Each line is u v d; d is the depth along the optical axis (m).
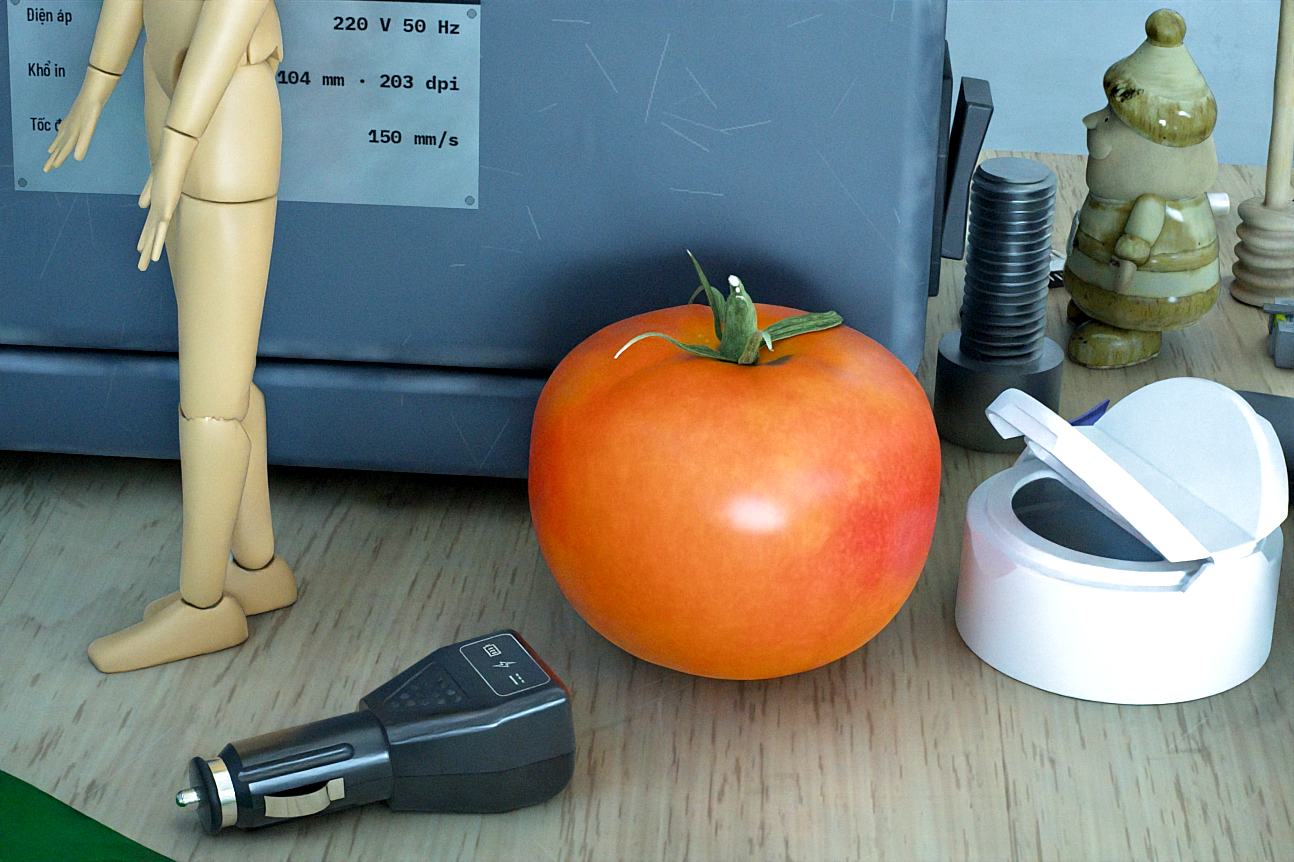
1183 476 0.579
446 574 0.605
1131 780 0.534
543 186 0.596
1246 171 0.869
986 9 1.751
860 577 0.533
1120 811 0.523
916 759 0.540
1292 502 0.649
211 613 0.567
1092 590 0.553
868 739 0.546
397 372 0.618
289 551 0.613
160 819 0.512
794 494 0.521
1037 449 0.590
